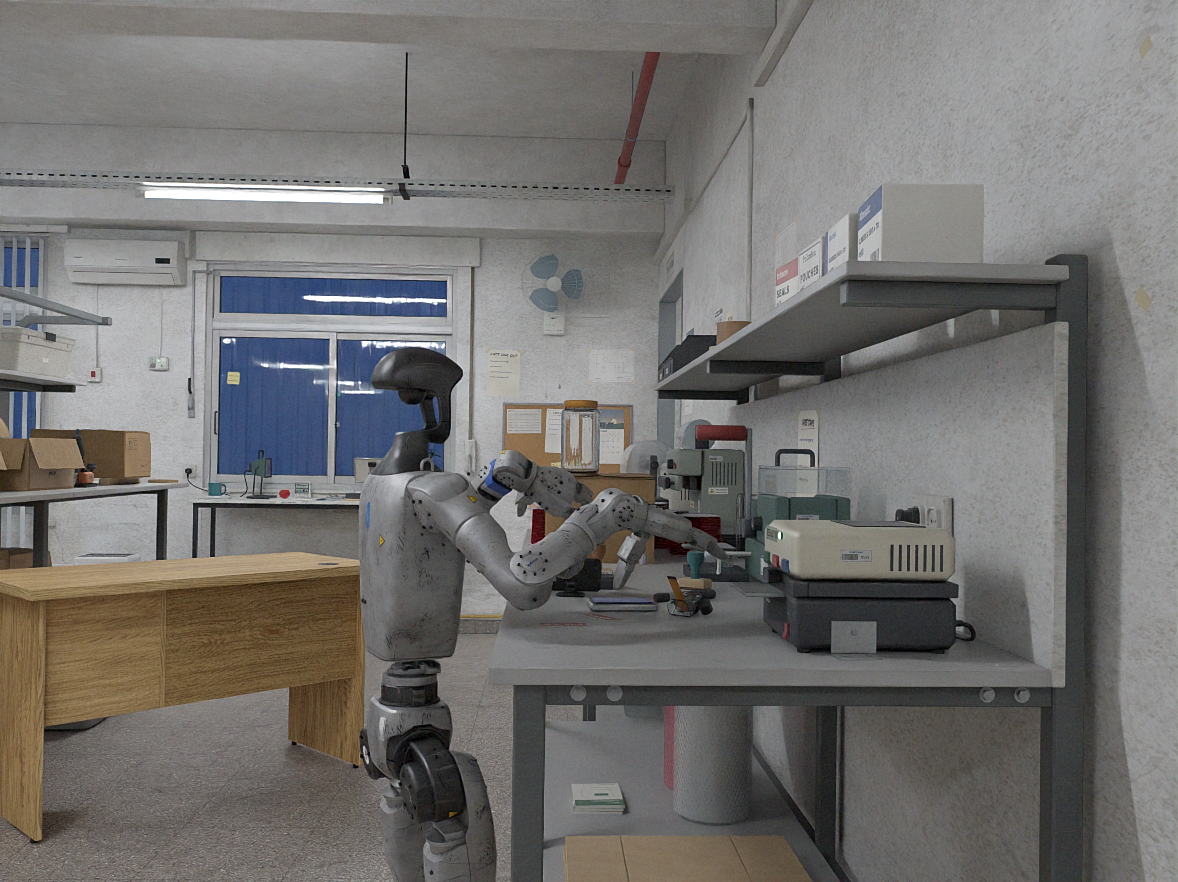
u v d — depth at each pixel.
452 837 1.572
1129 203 1.305
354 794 3.622
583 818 2.677
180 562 3.854
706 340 3.204
